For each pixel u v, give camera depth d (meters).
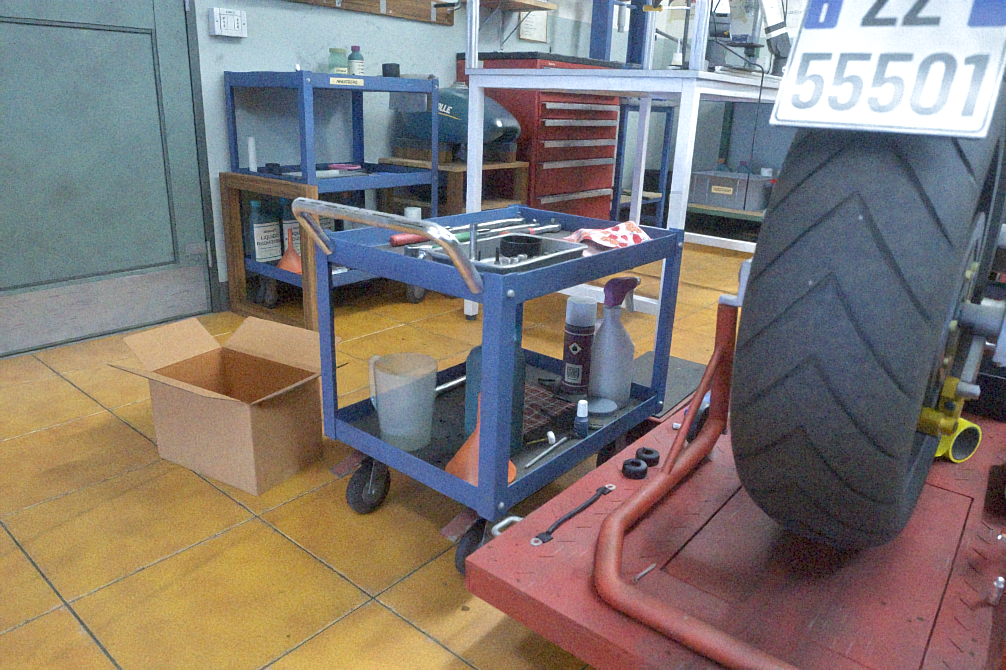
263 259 2.449
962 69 0.561
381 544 1.232
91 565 1.139
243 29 2.269
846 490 0.671
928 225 0.584
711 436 1.145
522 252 1.130
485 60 2.982
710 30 2.003
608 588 0.804
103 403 1.731
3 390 1.777
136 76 2.093
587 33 3.811
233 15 2.232
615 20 3.992
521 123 2.937
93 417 1.655
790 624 0.793
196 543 1.213
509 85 2.162
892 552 0.931
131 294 2.227
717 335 1.104
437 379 1.496
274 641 1.000
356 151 2.760
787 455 0.684
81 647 0.969
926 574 0.887
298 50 2.482
